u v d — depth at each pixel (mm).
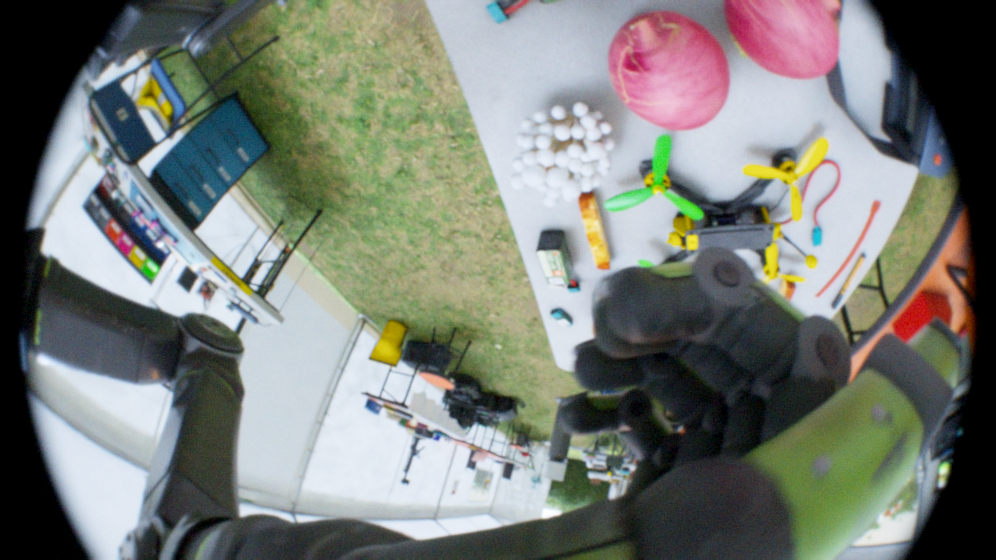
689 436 69
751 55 115
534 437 6911
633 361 75
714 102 143
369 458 3112
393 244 1837
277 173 1472
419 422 3233
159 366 160
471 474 5713
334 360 2693
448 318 2521
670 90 145
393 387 3539
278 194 1647
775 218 268
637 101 171
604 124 224
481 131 312
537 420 5012
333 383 2677
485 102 280
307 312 2386
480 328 2520
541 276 511
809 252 276
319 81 932
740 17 93
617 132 269
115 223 659
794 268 309
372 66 870
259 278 1914
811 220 240
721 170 256
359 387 3010
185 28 151
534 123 255
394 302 2546
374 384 3228
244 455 1700
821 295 318
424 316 2584
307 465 2292
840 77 82
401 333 2838
